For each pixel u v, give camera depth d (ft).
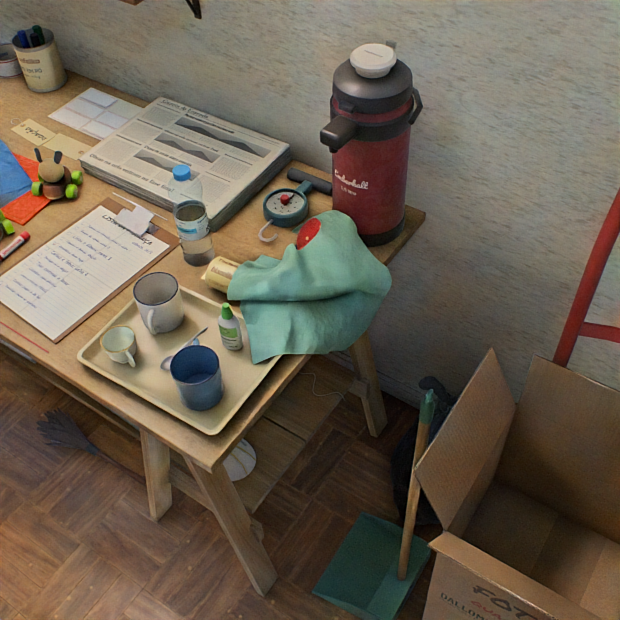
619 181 4.083
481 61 4.094
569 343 3.961
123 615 5.714
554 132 4.119
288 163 5.353
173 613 5.705
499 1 3.806
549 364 4.078
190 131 5.442
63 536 6.158
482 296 5.343
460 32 4.053
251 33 4.970
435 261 5.390
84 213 5.105
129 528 6.176
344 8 4.396
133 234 4.920
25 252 4.880
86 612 5.741
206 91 5.640
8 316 4.518
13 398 7.097
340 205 4.614
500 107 4.217
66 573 5.951
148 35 5.606
